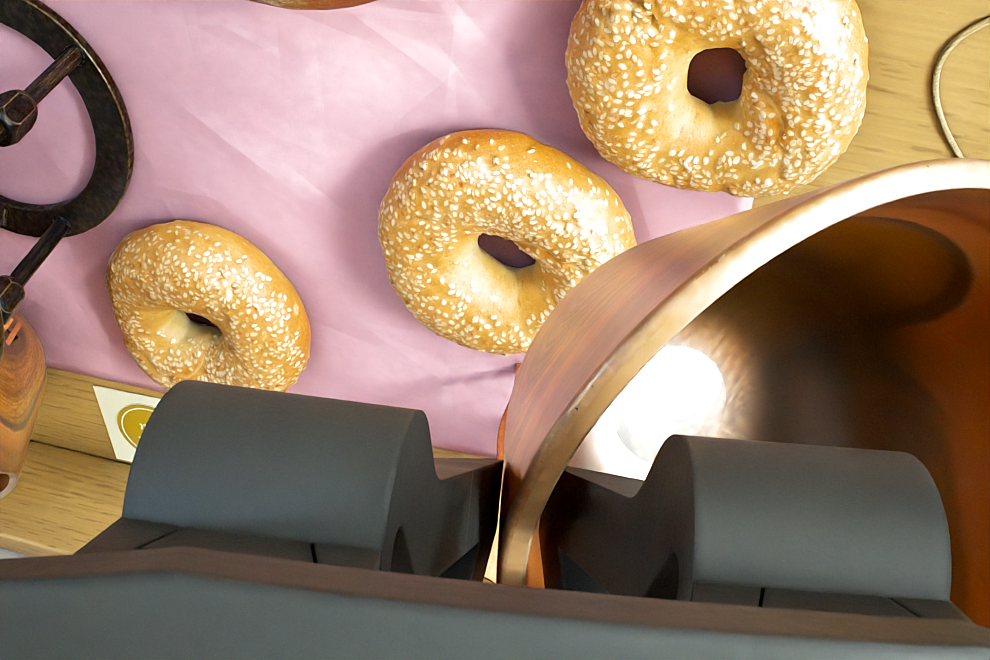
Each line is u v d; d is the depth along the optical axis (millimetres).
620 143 313
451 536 106
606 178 353
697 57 317
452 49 334
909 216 132
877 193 105
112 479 512
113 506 500
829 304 186
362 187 377
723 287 104
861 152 326
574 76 306
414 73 342
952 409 173
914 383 179
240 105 365
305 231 396
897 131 318
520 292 370
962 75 301
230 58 353
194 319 441
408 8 327
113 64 364
